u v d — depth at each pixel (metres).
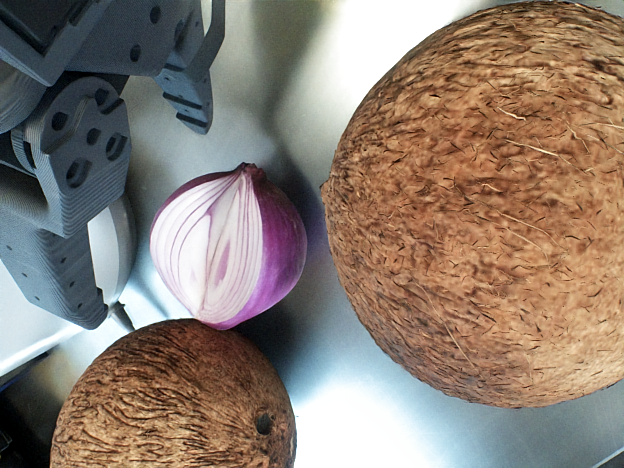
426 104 0.118
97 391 0.212
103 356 0.232
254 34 0.241
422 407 0.261
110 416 0.203
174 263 0.231
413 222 0.114
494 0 0.197
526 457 0.246
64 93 0.081
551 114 0.104
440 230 0.110
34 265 0.113
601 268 0.102
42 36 0.060
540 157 0.103
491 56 0.115
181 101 0.157
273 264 0.210
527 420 0.240
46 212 0.094
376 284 0.128
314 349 0.278
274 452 0.219
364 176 0.129
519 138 0.104
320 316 0.271
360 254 0.129
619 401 0.221
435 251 0.112
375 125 0.130
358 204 0.130
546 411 0.235
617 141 0.102
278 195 0.224
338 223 0.140
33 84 0.073
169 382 0.212
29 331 0.239
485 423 0.249
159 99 0.273
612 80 0.106
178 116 0.167
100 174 0.094
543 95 0.106
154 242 0.223
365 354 0.266
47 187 0.087
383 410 0.271
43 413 0.403
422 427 0.265
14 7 0.055
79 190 0.091
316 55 0.231
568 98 0.104
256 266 0.208
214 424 0.207
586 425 0.229
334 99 0.234
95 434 0.201
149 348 0.225
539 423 0.238
